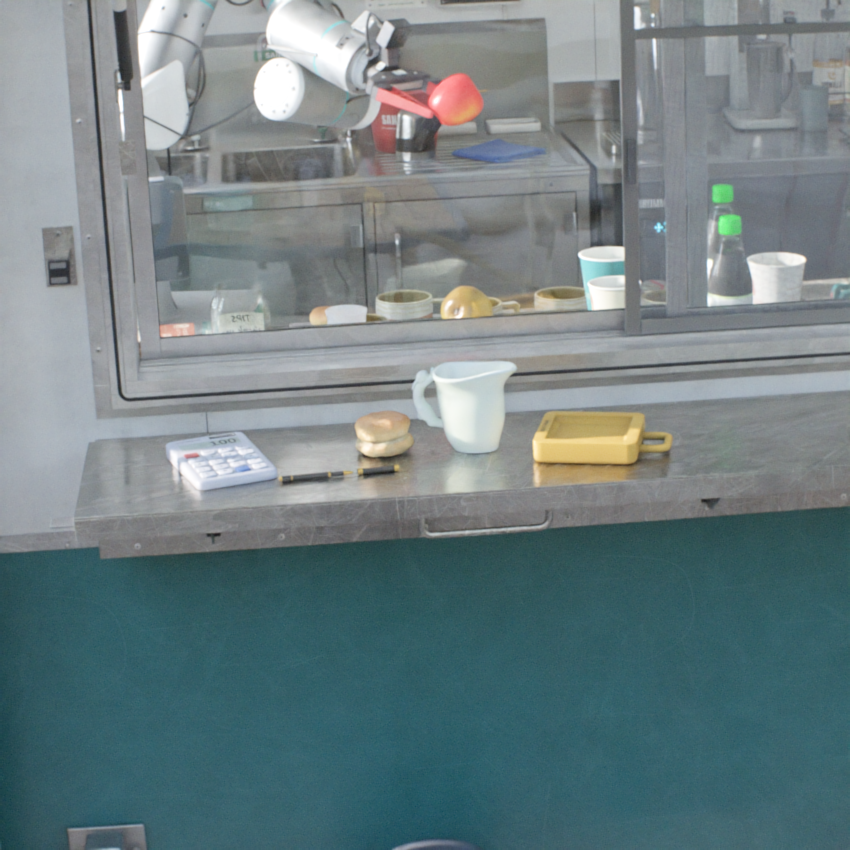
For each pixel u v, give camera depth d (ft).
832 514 9.494
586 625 9.555
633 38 8.776
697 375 9.233
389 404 9.166
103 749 9.543
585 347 9.092
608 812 9.857
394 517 7.978
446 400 8.339
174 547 8.964
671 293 9.184
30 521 9.190
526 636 9.546
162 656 9.428
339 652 9.493
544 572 9.459
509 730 9.682
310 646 9.473
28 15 8.532
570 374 9.038
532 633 9.544
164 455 8.550
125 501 8.029
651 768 9.806
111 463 8.479
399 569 9.396
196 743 9.571
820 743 9.845
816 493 9.138
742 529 9.478
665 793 9.853
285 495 8.019
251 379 8.927
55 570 9.263
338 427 8.810
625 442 8.161
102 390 9.029
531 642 9.557
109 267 8.726
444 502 7.976
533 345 9.130
